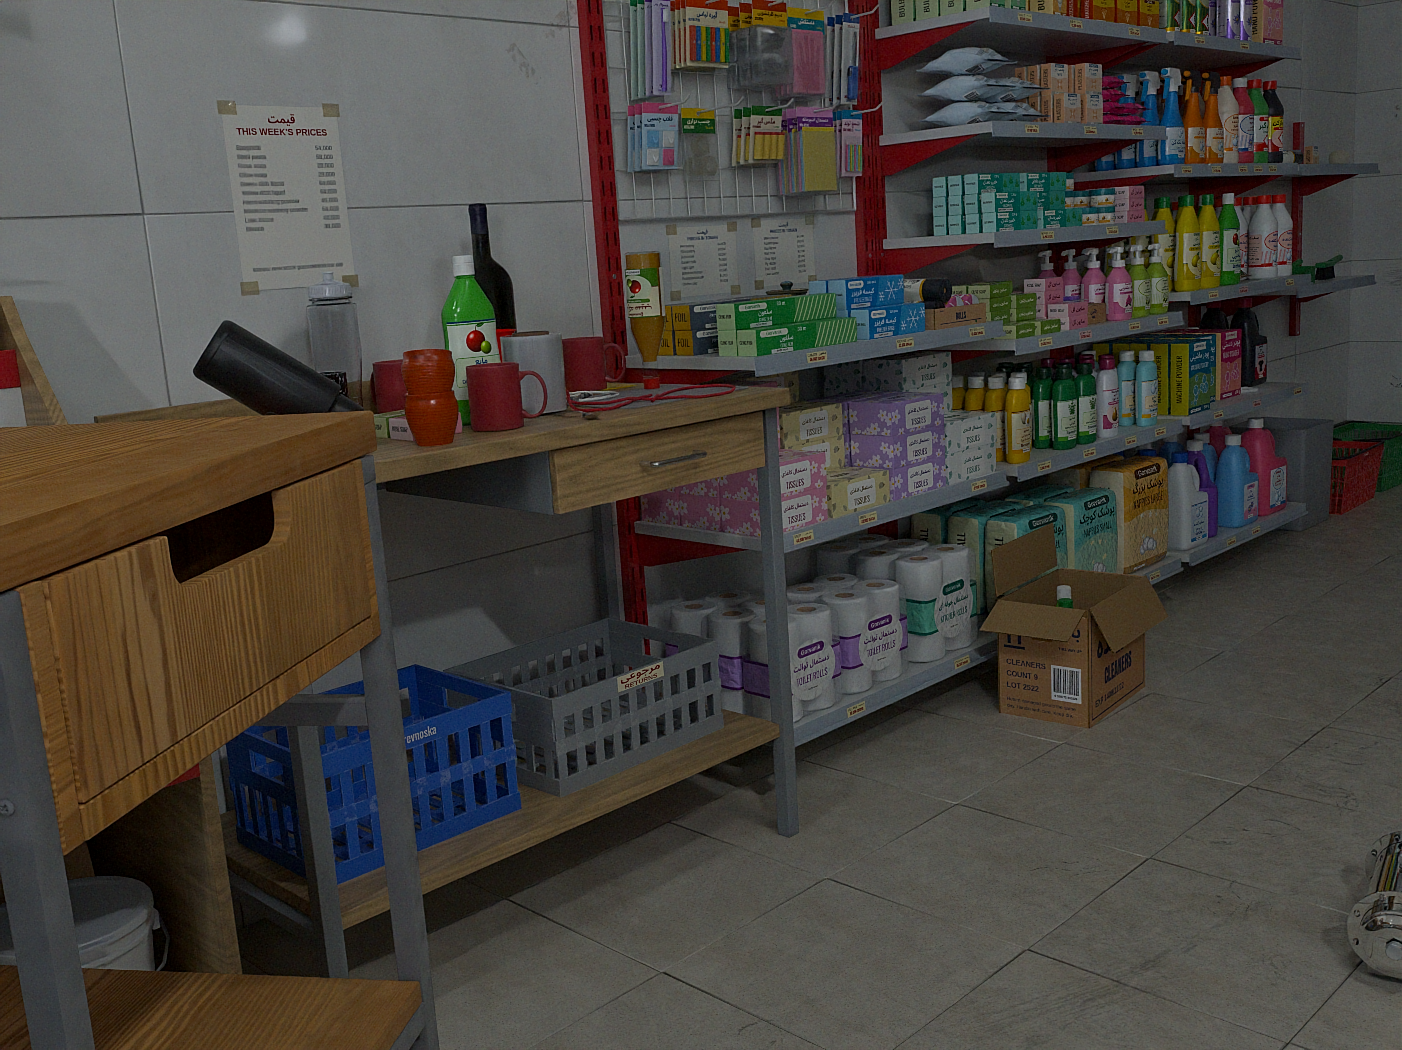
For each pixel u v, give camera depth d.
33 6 1.987
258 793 2.360
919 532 3.523
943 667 3.103
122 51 2.083
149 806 1.778
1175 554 3.976
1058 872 2.373
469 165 2.548
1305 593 3.990
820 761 2.950
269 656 0.967
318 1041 1.136
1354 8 5.457
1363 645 3.484
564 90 2.690
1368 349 5.697
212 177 2.201
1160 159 3.814
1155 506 3.802
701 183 2.978
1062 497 3.563
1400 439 5.333
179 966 1.808
